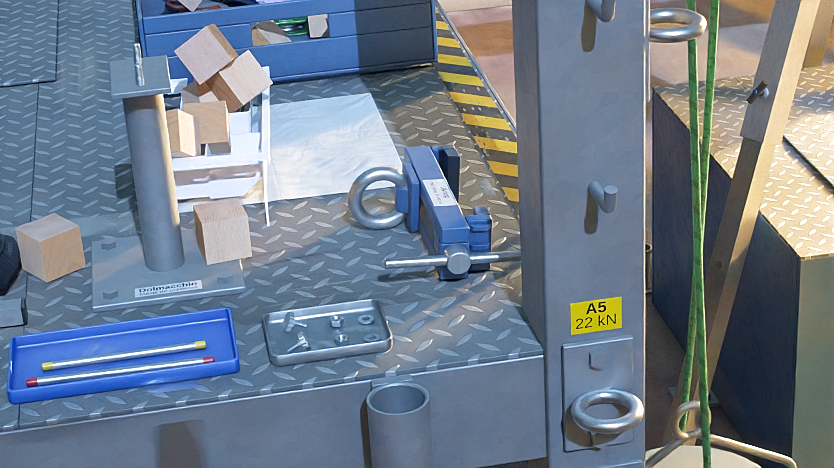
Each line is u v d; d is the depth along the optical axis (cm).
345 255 184.5
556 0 147.7
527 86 155.3
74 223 183.7
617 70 151.6
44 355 167.9
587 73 151.2
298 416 162.1
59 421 157.7
